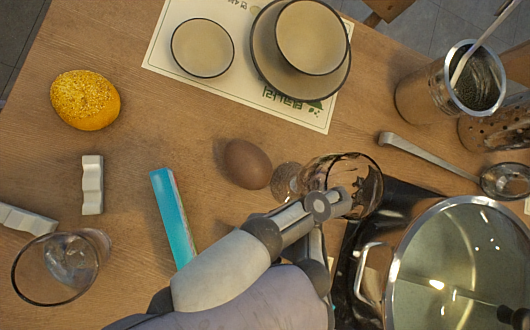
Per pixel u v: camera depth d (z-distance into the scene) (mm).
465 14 1490
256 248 83
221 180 352
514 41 1576
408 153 434
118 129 323
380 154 419
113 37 329
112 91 304
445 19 1450
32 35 940
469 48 360
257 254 81
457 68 366
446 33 1446
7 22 924
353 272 370
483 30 1518
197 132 348
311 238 110
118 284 312
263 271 80
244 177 306
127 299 313
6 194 290
